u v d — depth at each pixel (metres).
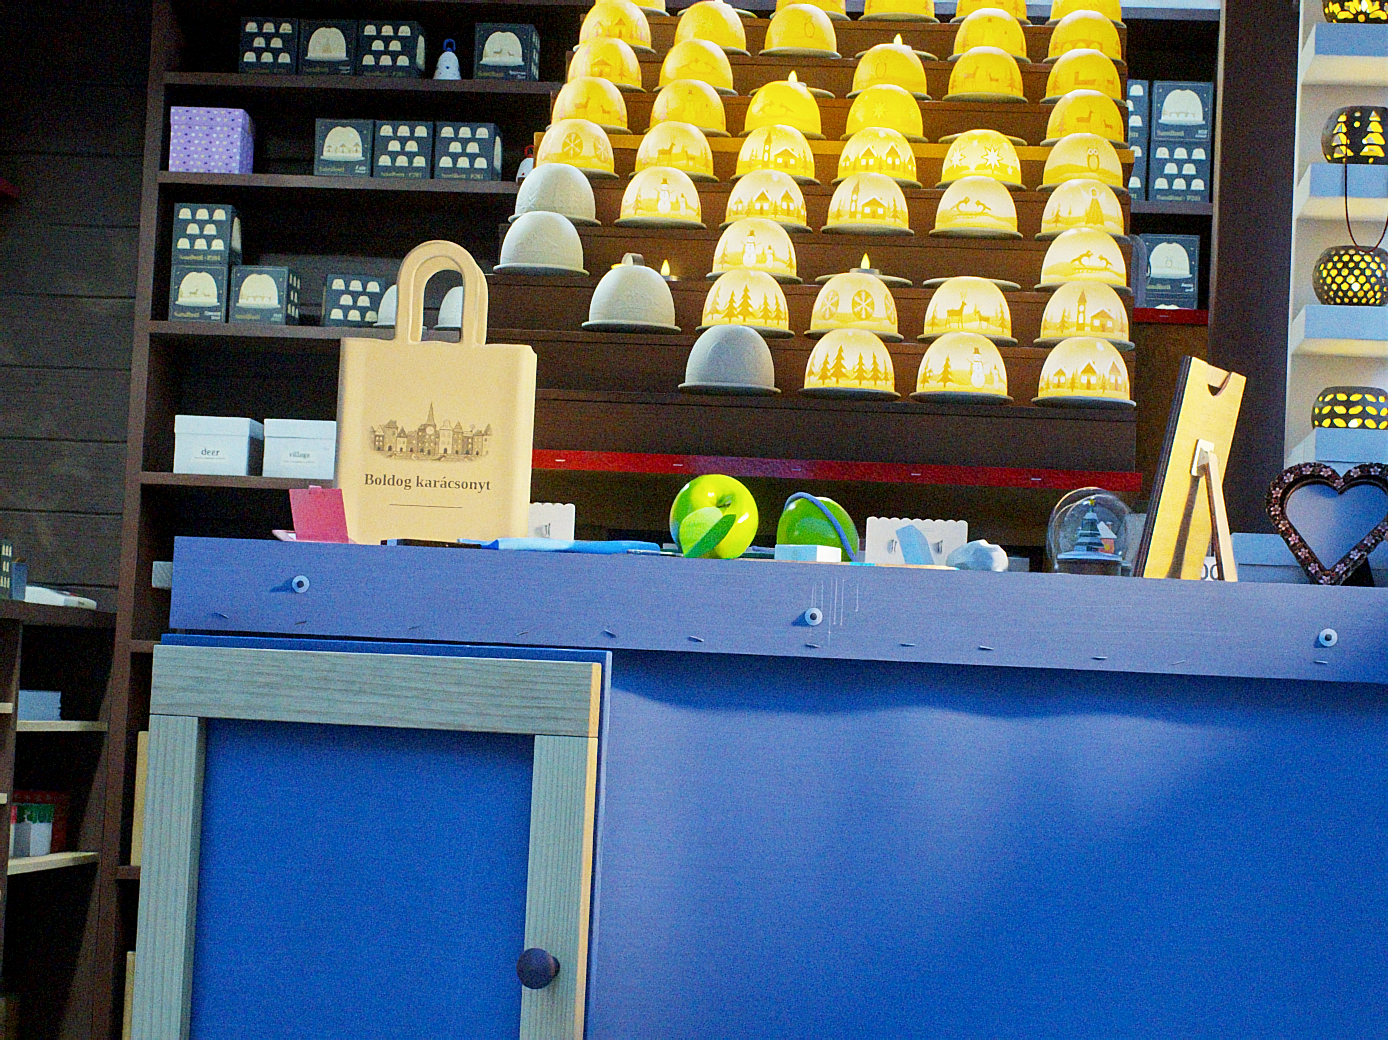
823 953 2.641
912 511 3.835
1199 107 5.380
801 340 3.540
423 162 5.509
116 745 5.481
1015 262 3.759
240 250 5.615
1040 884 2.620
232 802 2.630
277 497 5.702
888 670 2.645
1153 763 2.618
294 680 2.593
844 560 2.927
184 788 2.633
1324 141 3.328
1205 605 2.609
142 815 5.466
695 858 2.656
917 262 3.771
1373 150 3.418
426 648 2.559
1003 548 5.587
